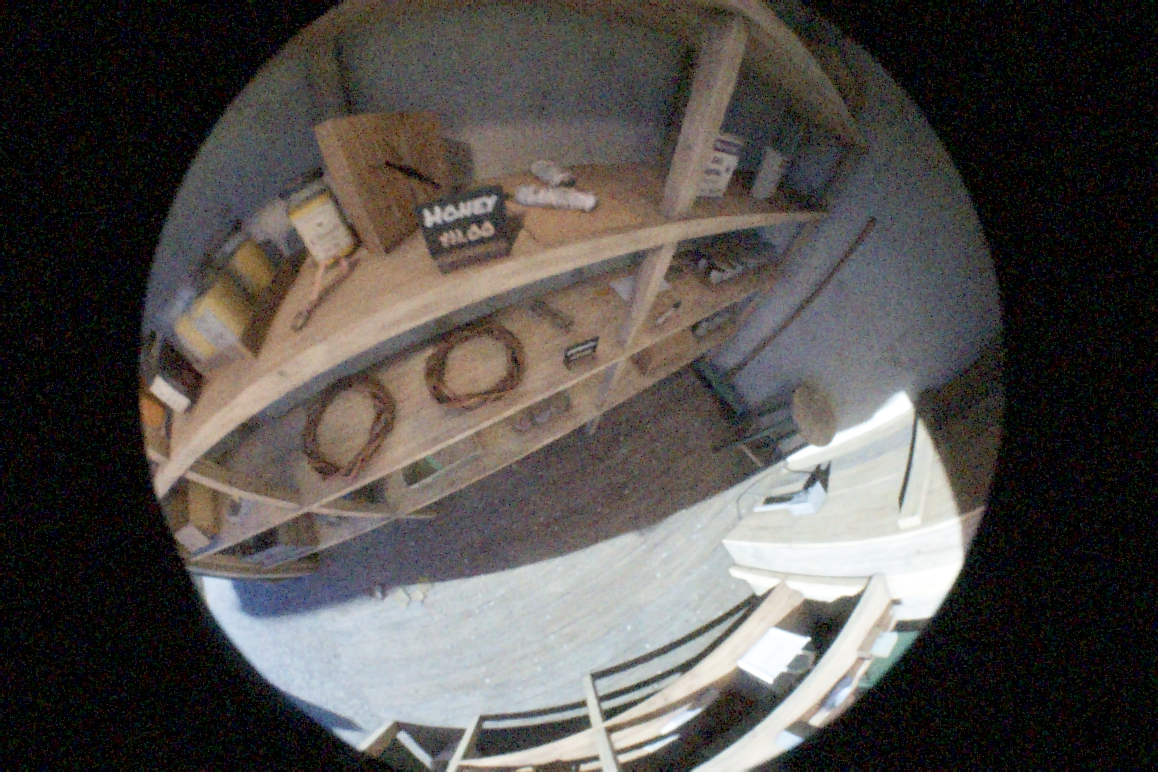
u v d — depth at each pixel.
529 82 0.308
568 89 0.346
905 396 0.597
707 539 1.138
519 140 0.401
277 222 0.243
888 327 0.618
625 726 0.389
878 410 0.742
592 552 1.094
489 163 0.413
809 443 0.817
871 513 0.440
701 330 1.228
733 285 0.867
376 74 0.174
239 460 0.372
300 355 0.175
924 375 0.492
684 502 1.241
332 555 0.888
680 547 1.119
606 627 0.903
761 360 1.324
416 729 0.401
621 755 0.291
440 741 0.383
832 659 0.199
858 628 0.226
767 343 1.107
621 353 0.657
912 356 0.537
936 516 0.181
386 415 0.518
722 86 0.175
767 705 0.338
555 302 0.733
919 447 0.379
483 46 0.217
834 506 0.642
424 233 0.216
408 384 0.564
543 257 0.265
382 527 1.034
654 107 0.439
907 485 0.362
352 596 0.800
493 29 0.195
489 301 0.711
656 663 0.791
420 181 0.265
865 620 0.231
